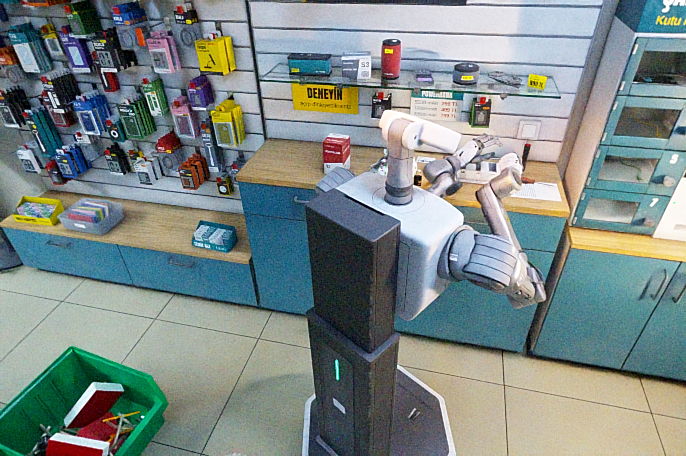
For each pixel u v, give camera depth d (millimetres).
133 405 1966
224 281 2271
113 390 1842
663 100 1386
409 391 1703
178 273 2325
